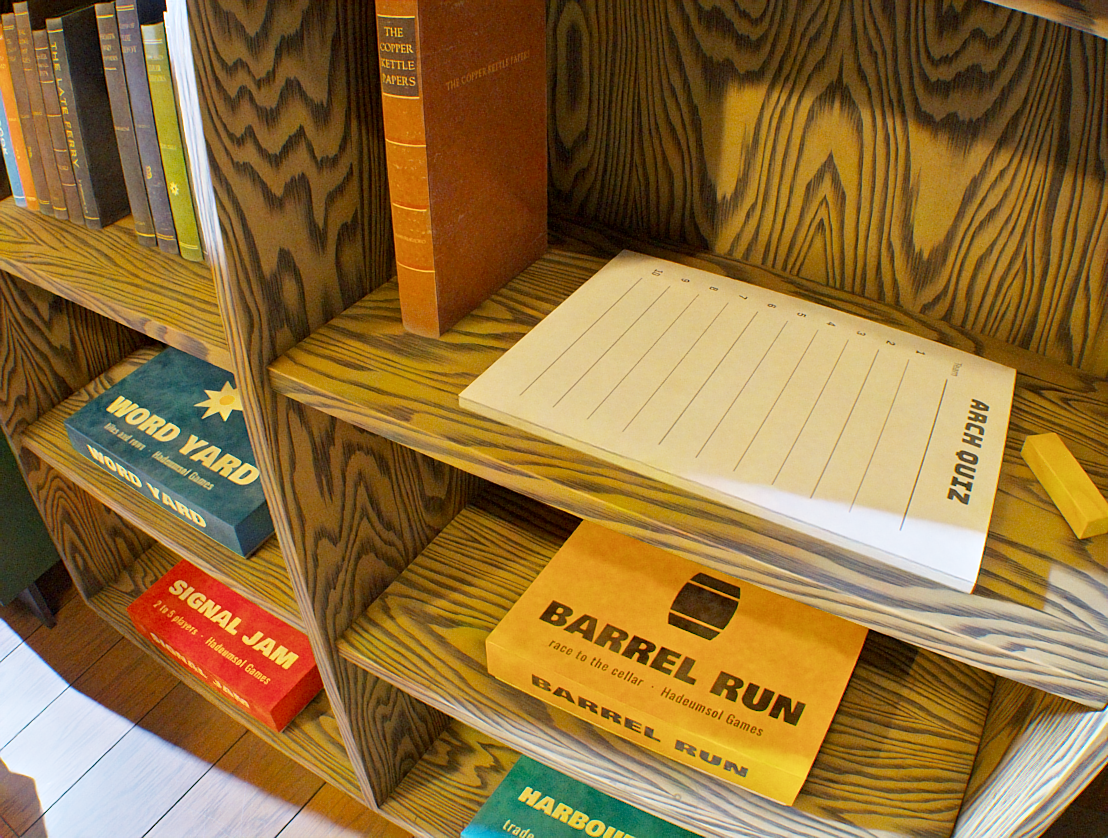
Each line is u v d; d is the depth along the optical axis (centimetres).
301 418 59.2
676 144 62.6
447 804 89.5
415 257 53.1
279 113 48.0
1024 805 39.4
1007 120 47.8
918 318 58.2
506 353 53.3
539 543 80.4
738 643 64.1
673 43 58.1
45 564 115.2
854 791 58.1
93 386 101.6
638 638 64.9
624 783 60.3
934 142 51.6
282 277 53.2
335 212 55.4
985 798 49.5
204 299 61.4
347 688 75.6
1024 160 48.5
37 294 91.2
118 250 69.2
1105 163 45.1
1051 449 44.1
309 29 47.4
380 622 73.0
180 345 58.9
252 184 48.2
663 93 60.8
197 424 87.3
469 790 91.0
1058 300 52.0
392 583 76.6
